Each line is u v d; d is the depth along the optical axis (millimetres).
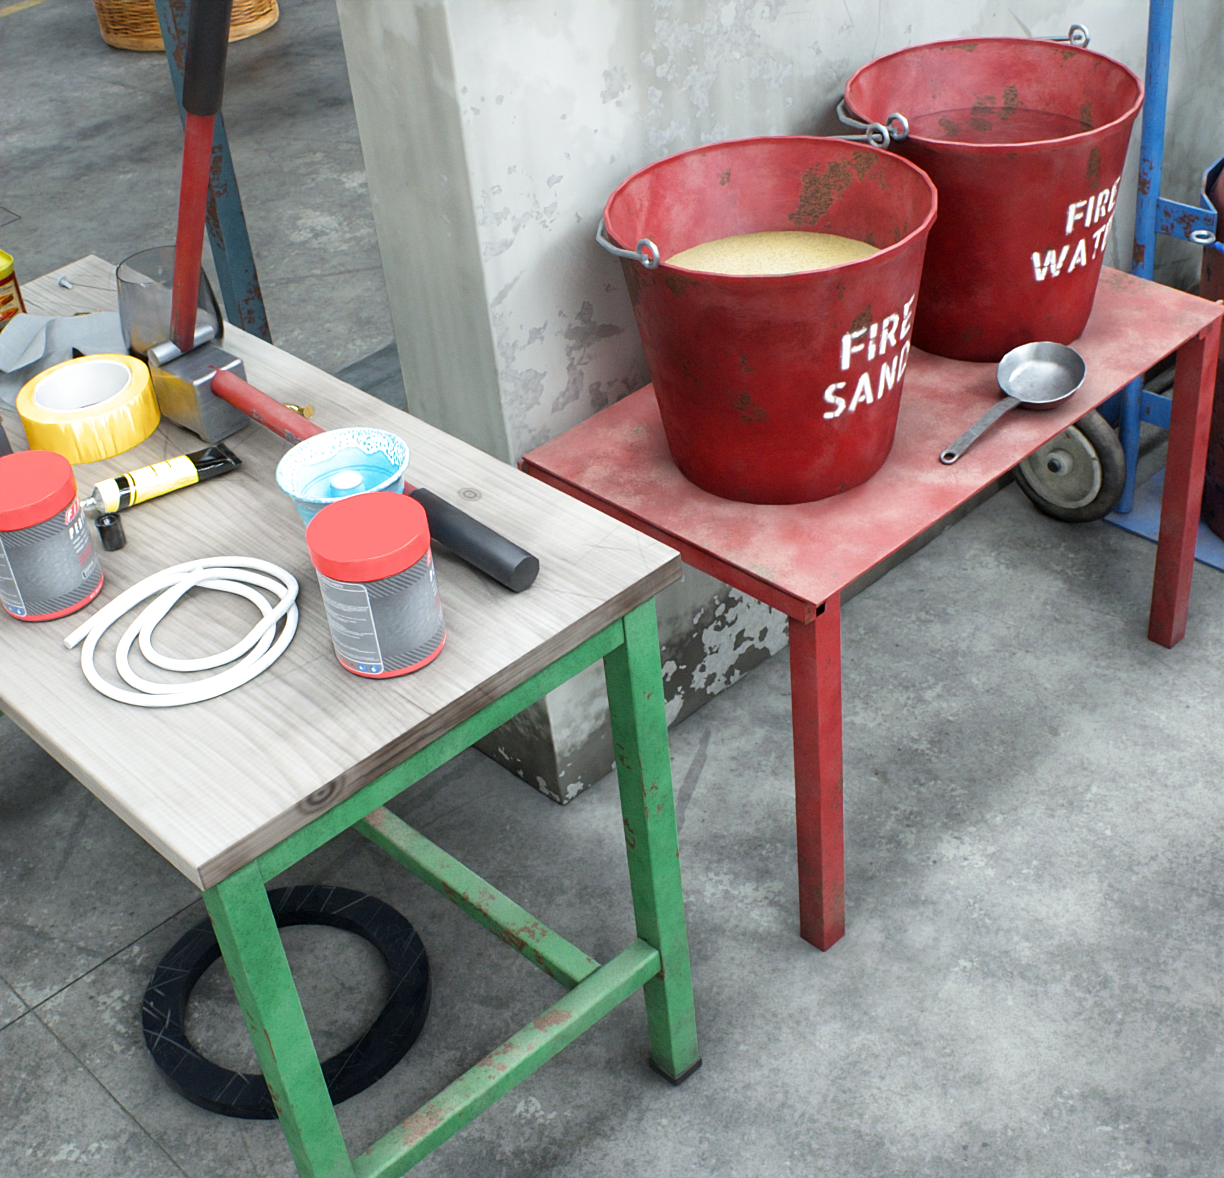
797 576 1416
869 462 1498
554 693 1762
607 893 1742
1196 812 1751
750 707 1943
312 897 1747
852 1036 1575
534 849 1800
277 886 1790
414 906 1751
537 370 1570
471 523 1225
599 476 1557
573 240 1538
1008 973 1614
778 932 1681
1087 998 1581
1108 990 1586
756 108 1634
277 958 1129
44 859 1850
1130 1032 1546
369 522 1122
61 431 1385
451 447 1368
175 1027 1627
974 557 2120
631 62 1502
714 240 1568
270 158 3310
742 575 1443
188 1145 1542
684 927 1455
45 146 3490
